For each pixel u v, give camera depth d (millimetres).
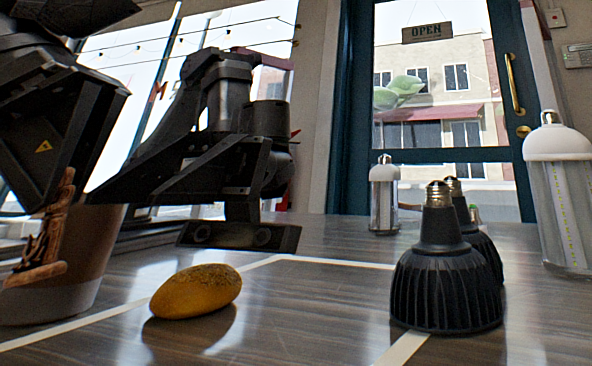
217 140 383
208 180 341
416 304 310
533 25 1104
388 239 641
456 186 467
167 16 2979
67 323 340
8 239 2330
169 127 668
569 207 466
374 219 712
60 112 281
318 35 2174
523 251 550
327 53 2063
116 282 447
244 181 364
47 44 316
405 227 748
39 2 321
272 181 434
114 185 316
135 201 331
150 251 590
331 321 328
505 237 644
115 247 580
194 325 328
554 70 1323
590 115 1426
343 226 768
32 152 263
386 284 417
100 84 299
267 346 289
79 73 276
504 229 713
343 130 1855
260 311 352
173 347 292
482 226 503
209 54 611
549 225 477
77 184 270
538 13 1169
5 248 577
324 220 845
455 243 351
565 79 1527
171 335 311
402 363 262
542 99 991
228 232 400
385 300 372
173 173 370
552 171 494
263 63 1664
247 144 388
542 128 543
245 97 588
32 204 244
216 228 405
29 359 279
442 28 1936
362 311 347
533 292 389
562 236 456
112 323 337
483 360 265
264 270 476
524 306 354
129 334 315
